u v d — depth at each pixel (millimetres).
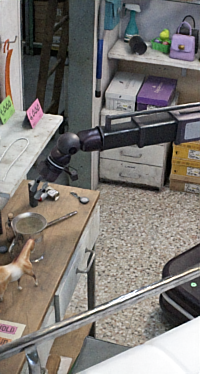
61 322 1111
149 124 1966
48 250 1919
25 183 2196
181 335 1184
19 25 1932
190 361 1119
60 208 2099
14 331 1631
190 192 3615
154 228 3314
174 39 3199
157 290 1224
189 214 3449
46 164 1887
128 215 3381
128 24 3332
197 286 2585
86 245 2101
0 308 1697
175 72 3549
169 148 3644
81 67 2991
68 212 2086
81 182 3399
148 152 3426
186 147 3434
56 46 4954
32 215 1866
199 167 3500
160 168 3478
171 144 3717
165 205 3493
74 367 1990
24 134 1687
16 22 1901
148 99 3273
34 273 1828
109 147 1939
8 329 1634
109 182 3618
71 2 2796
